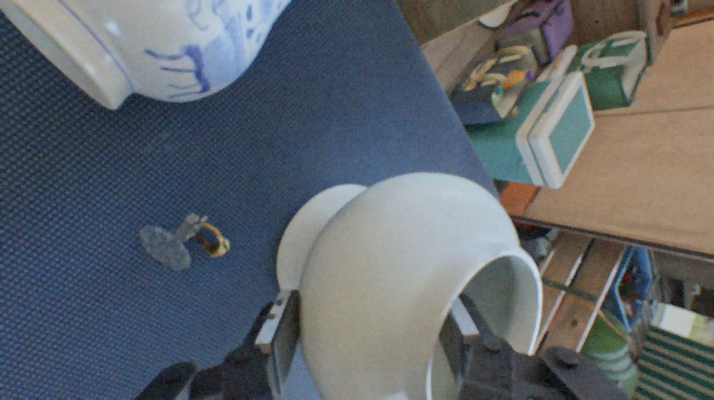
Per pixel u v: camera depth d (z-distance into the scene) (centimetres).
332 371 11.7
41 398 15.1
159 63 10.6
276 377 10.3
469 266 11.6
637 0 129.9
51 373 15.2
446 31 31.9
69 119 14.2
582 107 123.3
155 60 10.5
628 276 160.3
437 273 11.9
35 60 13.4
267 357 9.8
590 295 121.6
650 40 138.1
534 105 122.4
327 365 11.8
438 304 11.1
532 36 132.2
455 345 10.2
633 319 154.2
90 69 9.7
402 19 23.4
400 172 25.9
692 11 158.7
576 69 136.8
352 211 13.6
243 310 20.2
